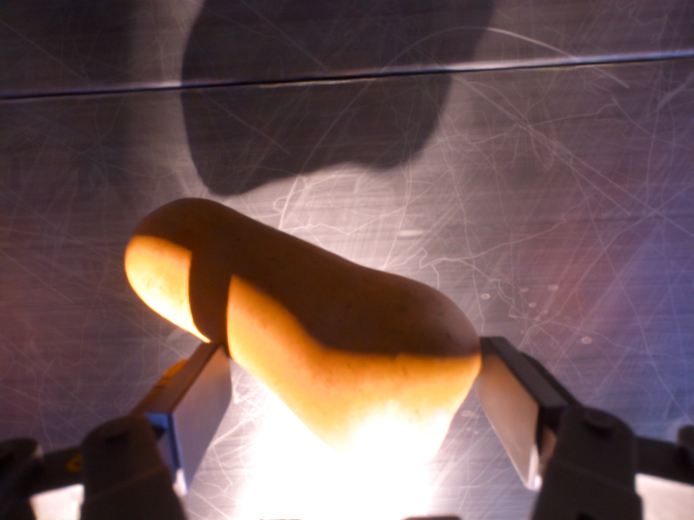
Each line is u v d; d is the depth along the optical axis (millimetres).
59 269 190
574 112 181
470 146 183
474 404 188
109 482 62
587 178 182
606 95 180
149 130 186
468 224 184
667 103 180
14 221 190
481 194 184
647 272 183
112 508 51
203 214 130
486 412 110
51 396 193
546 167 182
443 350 92
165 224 127
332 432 94
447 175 184
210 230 124
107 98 186
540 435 81
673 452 70
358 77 186
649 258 183
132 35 185
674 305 184
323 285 107
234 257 116
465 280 186
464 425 189
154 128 186
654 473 67
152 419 81
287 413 191
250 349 108
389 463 93
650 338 185
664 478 66
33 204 189
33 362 193
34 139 188
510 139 182
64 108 187
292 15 182
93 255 190
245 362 113
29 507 65
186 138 186
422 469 190
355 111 184
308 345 98
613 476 60
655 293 184
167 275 120
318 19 182
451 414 93
